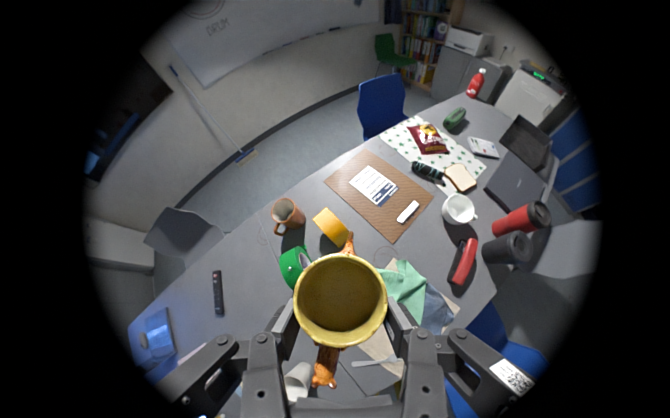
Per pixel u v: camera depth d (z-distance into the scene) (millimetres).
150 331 369
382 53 1583
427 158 529
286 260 341
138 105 617
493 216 405
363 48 1501
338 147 1586
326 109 1936
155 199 1329
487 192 432
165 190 1374
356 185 521
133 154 848
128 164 853
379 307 82
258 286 436
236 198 1542
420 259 402
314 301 127
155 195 1301
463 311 321
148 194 1218
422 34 1249
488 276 341
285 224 424
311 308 120
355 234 461
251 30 809
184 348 354
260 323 387
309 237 478
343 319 120
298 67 1366
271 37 953
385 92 818
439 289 360
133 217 1188
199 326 392
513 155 451
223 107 1246
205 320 401
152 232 574
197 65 780
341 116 1813
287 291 420
